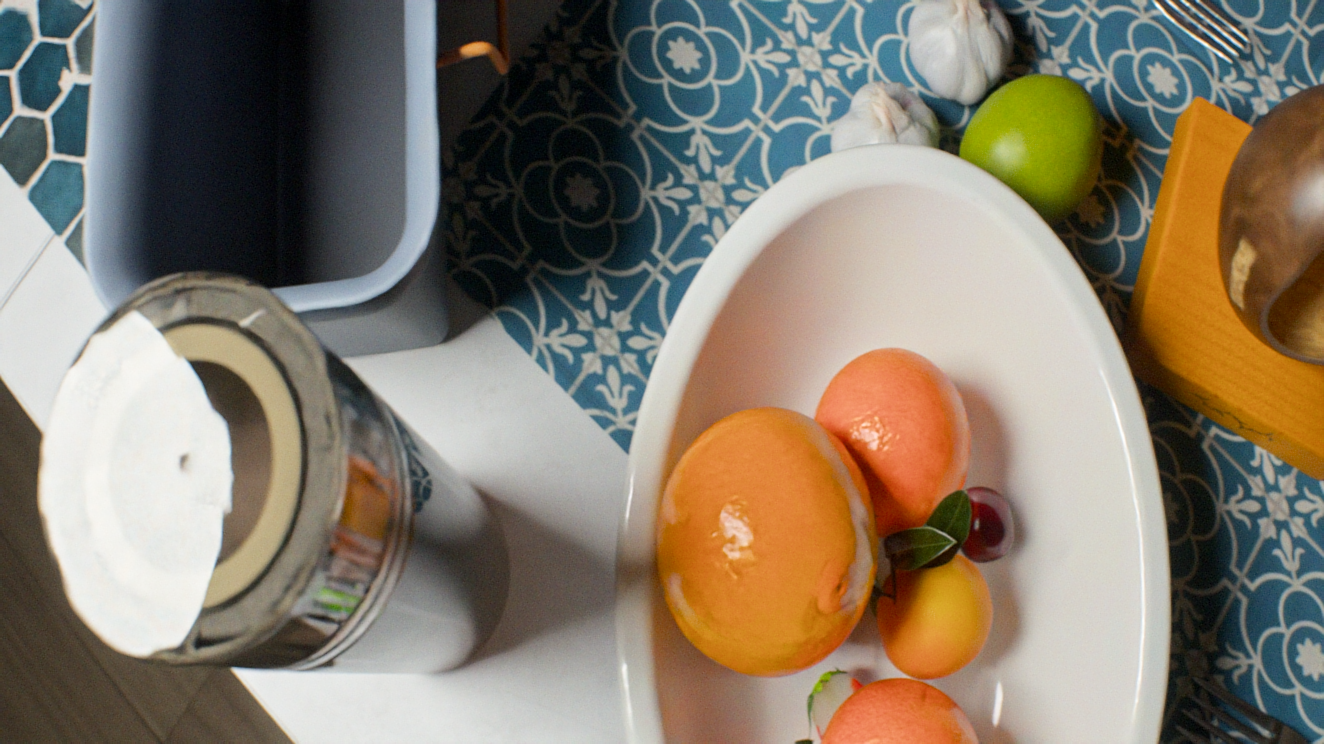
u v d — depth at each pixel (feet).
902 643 1.357
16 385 1.604
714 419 1.437
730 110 1.683
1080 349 1.378
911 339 1.547
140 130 1.232
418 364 1.609
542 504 1.567
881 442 1.315
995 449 1.509
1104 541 1.368
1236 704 1.490
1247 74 1.700
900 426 1.313
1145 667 1.281
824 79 1.694
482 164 1.667
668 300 1.622
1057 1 1.724
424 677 1.518
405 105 1.672
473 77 1.701
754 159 1.667
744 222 1.391
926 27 1.587
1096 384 1.367
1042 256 1.383
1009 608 1.470
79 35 1.720
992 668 1.462
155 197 1.247
